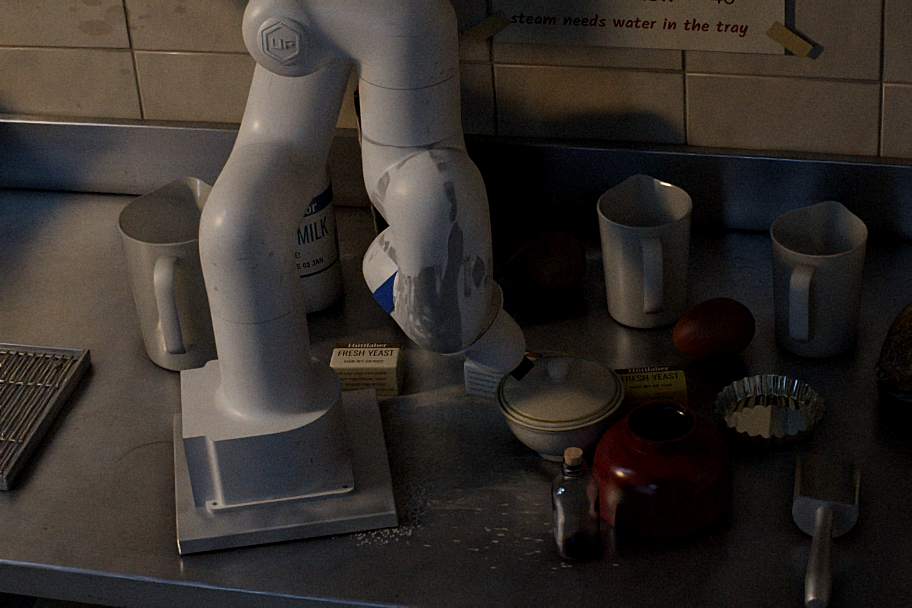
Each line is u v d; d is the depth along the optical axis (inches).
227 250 66.93
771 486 71.45
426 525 71.05
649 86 84.10
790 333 76.04
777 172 83.87
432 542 70.25
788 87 82.65
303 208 69.29
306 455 70.77
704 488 68.88
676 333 77.26
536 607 67.09
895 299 80.66
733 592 66.97
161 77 89.26
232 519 70.86
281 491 71.19
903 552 67.94
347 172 88.67
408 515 71.58
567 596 67.43
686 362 78.10
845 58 81.35
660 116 84.73
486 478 73.02
